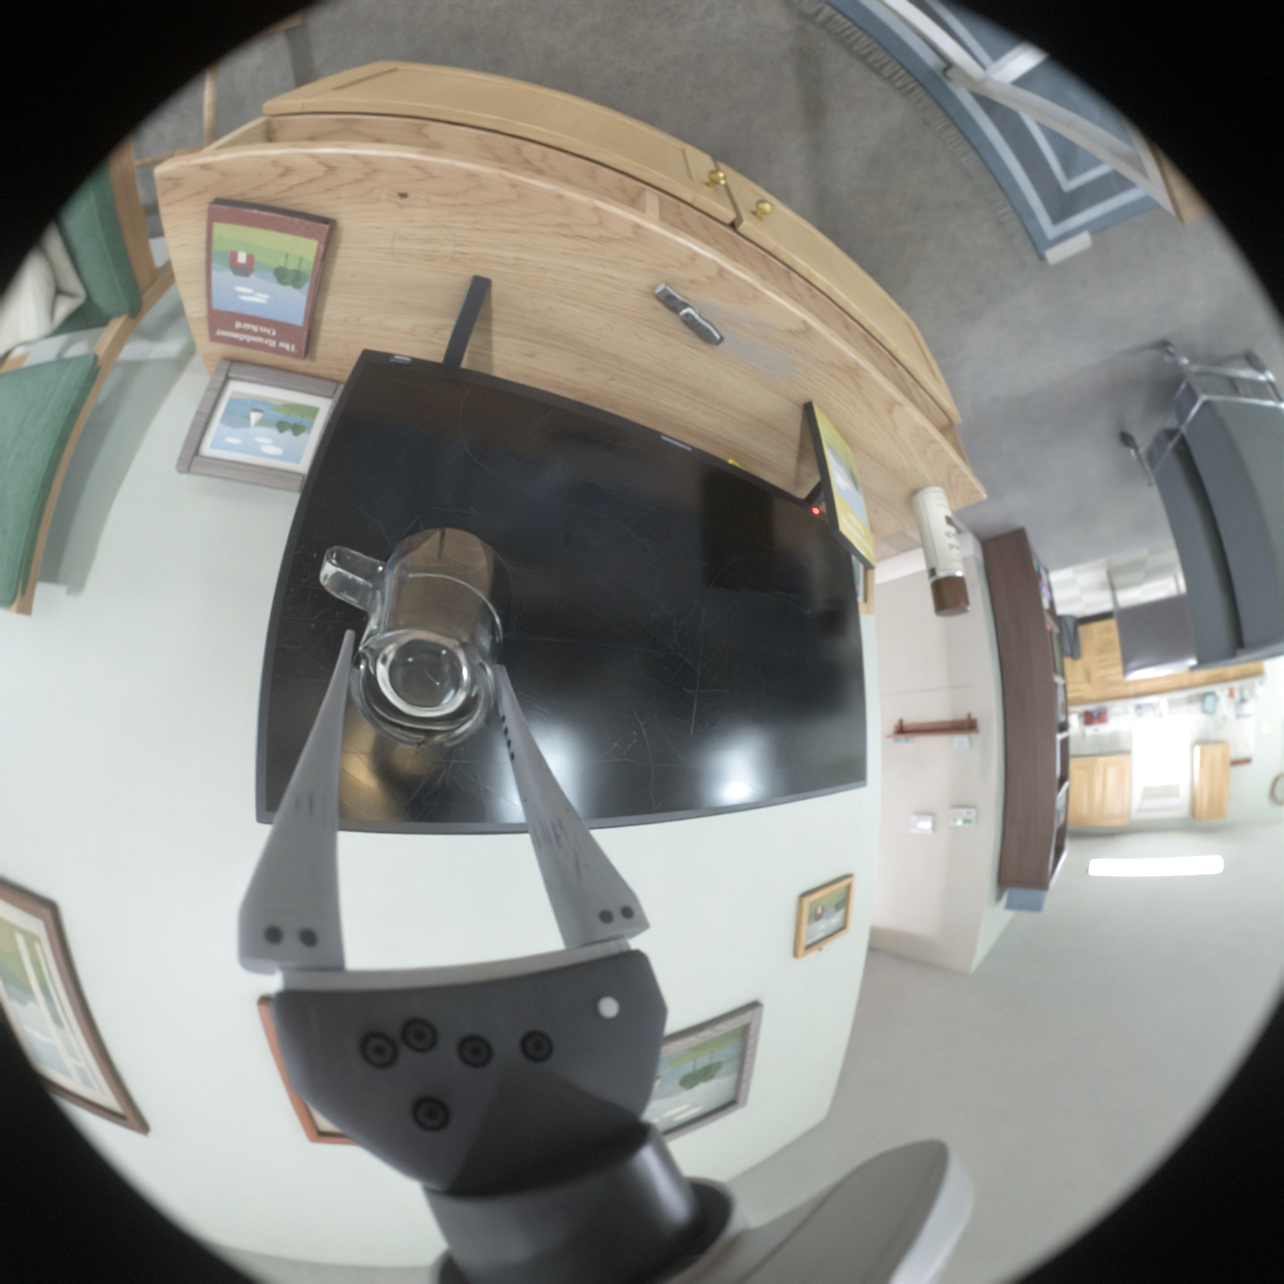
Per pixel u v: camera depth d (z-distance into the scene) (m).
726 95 0.267
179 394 0.322
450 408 0.331
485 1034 0.067
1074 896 1.584
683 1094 0.545
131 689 0.286
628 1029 0.084
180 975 0.238
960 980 1.278
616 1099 0.066
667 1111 0.522
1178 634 1.205
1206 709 1.478
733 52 0.176
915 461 0.523
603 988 0.091
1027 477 1.160
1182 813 1.603
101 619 0.262
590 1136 0.055
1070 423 0.804
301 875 0.071
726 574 0.473
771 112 0.287
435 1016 0.064
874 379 0.386
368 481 0.288
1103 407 0.666
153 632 0.312
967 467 0.525
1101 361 0.523
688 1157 0.519
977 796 1.540
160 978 0.216
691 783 0.407
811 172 0.397
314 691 0.252
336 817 0.091
